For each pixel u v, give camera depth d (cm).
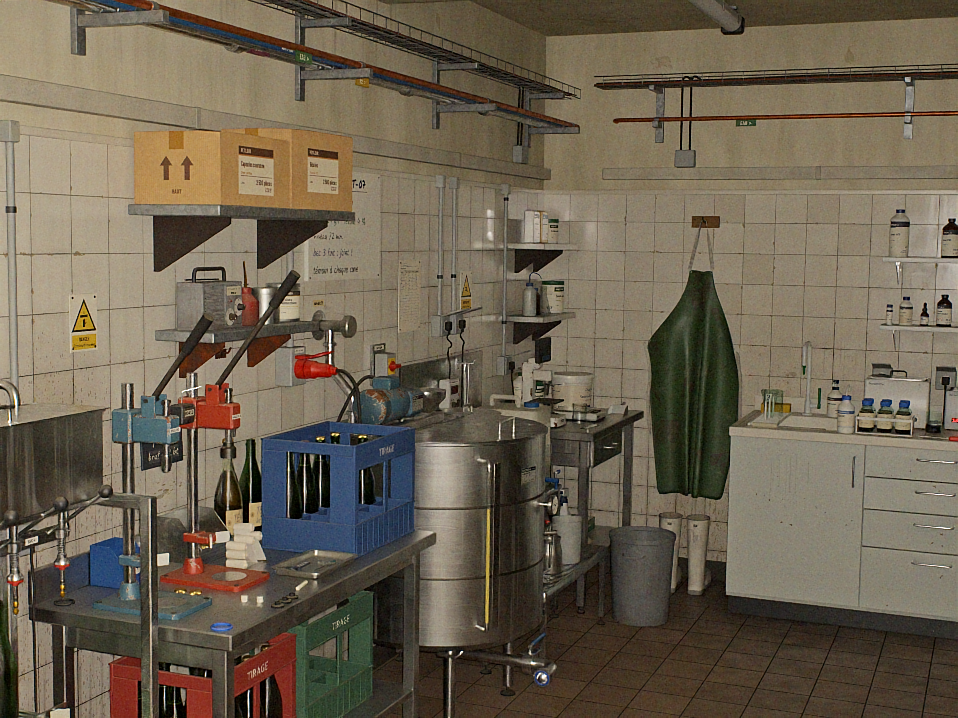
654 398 657.2
